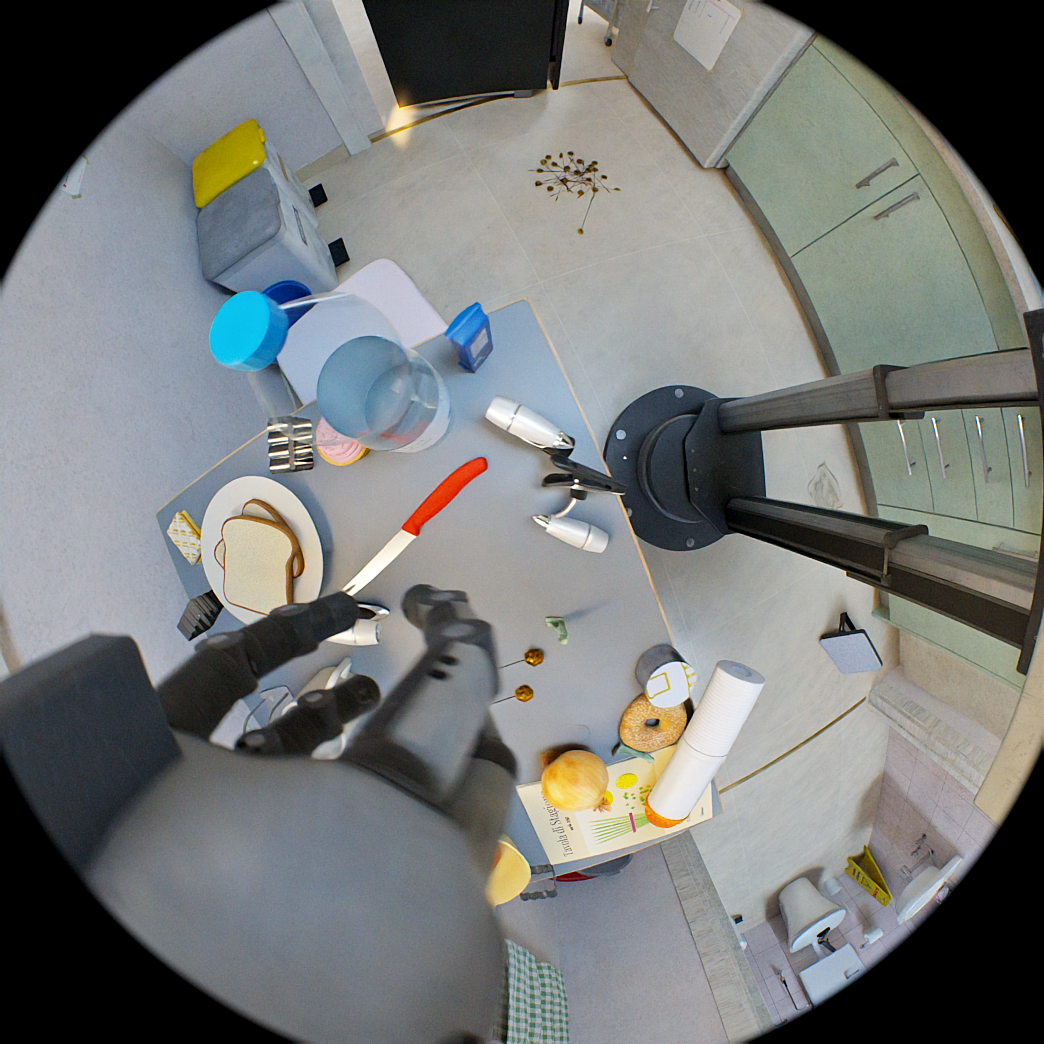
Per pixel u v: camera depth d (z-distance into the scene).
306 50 0.474
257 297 0.123
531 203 1.086
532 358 0.436
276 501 0.438
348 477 0.449
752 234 1.094
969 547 0.351
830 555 0.628
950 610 0.343
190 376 0.638
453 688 0.077
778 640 1.281
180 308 0.627
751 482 1.050
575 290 1.129
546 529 0.435
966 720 0.795
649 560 1.235
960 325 0.501
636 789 0.503
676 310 1.137
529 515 0.457
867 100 0.327
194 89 0.390
